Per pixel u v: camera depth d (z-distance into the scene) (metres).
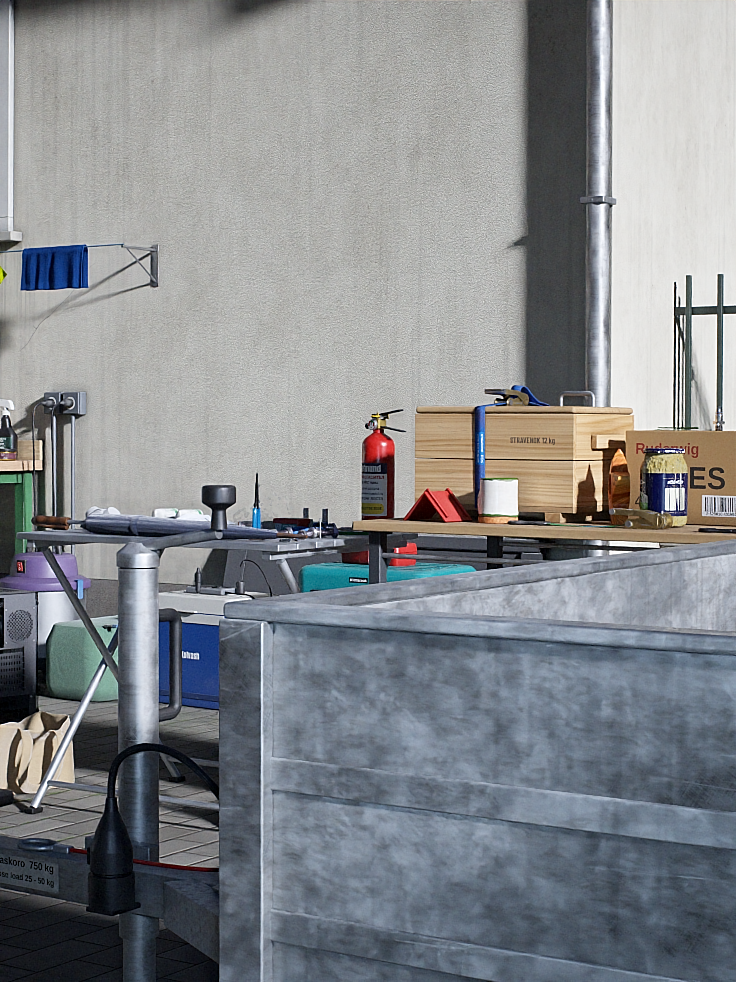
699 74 6.925
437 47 6.702
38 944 3.556
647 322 6.595
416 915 1.314
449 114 6.682
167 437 7.410
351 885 1.343
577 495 4.117
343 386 6.956
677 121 6.771
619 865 1.228
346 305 6.940
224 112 7.219
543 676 1.255
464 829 1.291
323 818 1.354
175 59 7.341
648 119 6.569
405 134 6.783
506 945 1.276
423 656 1.305
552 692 1.252
